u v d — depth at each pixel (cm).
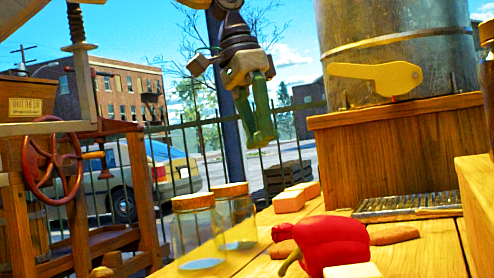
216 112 370.5
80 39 117.8
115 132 299.3
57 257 256.1
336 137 113.5
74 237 241.0
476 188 40.1
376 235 76.7
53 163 222.3
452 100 104.9
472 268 58.8
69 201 229.1
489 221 29.6
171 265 82.7
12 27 79.4
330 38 118.8
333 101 121.3
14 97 221.6
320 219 61.0
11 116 220.5
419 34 108.5
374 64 111.2
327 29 119.4
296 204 119.9
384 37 109.8
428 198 99.1
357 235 60.8
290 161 653.6
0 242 219.7
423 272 59.8
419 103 106.9
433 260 64.2
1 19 77.7
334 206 114.4
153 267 296.2
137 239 295.4
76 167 244.4
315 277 61.5
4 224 220.0
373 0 110.4
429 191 108.0
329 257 59.4
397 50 109.3
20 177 210.6
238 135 366.1
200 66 77.6
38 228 229.6
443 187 107.1
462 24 112.6
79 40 117.8
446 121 106.4
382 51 110.3
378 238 75.7
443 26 109.7
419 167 108.4
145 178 298.0
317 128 113.8
